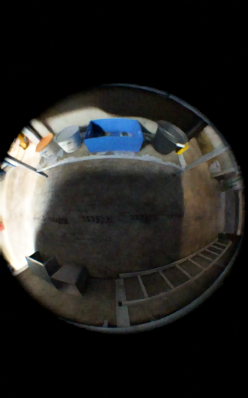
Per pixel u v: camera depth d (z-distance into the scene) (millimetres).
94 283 624
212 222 895
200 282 339
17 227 598
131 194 758
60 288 383
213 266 426
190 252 829
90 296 423
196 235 840
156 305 301
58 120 262
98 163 734
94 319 181
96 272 720
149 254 771
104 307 319
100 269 727
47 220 680
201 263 619
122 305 315
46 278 414
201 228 852
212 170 824
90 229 725
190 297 239
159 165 788
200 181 859
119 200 749
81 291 408
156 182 781
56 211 694
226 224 1017
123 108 288
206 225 869
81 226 718
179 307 196
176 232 801
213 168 773
